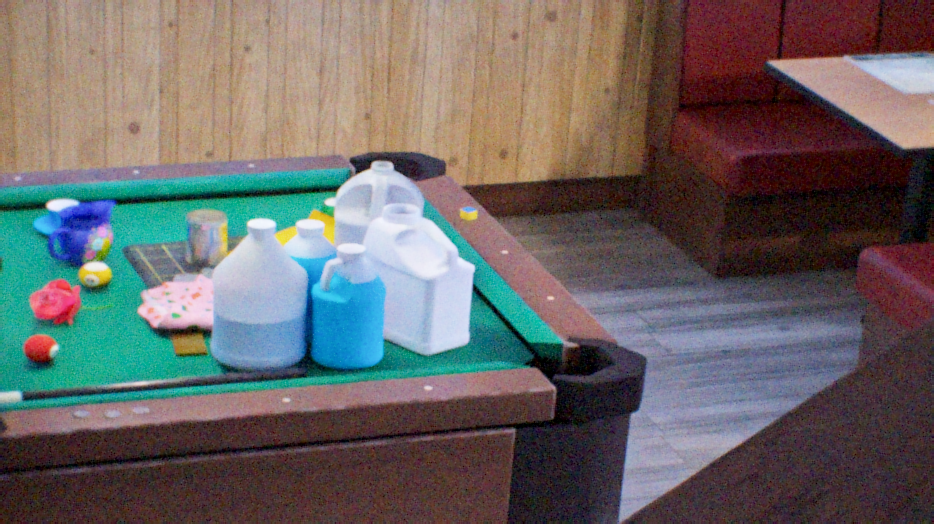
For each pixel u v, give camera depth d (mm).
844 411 241
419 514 4000
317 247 4139
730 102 6586
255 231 4003
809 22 6560
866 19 6610
